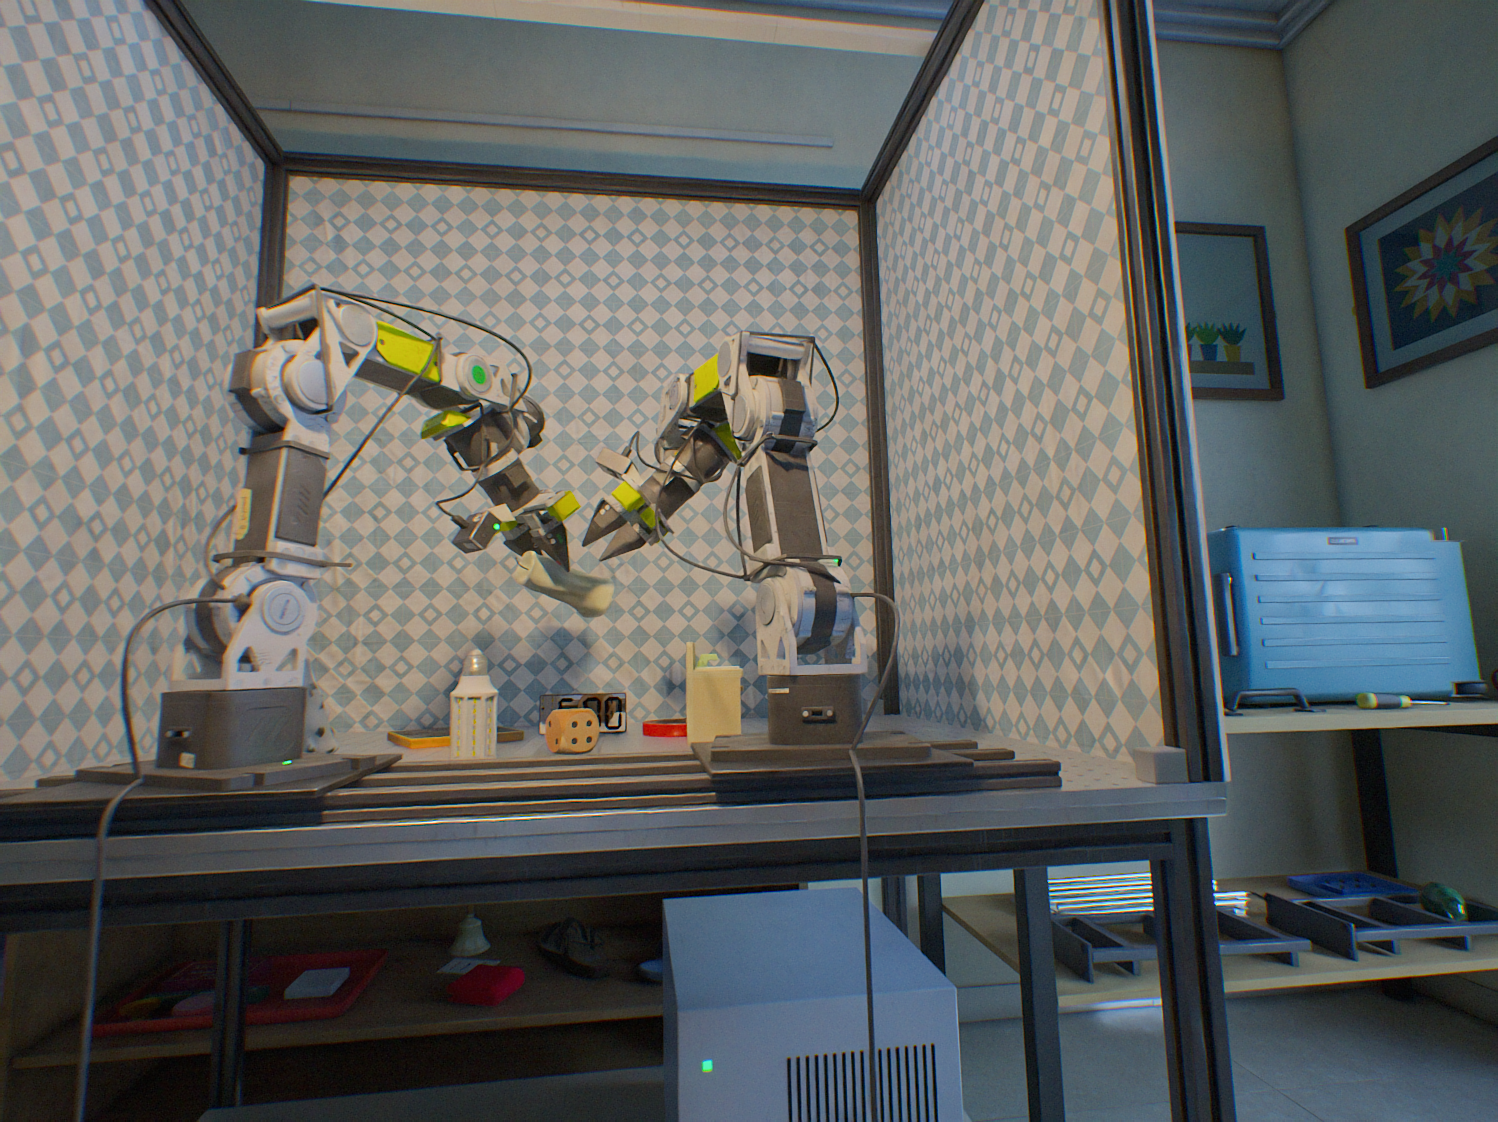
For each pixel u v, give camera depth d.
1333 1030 1.768
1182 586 0.649
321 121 1.938
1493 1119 1.427
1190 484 0.663
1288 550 1.589
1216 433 2.151
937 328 1.216
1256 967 1.397
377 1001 1.388
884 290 1.468
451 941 1.679
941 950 1.777
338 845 0.533
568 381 1.414
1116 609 0.771
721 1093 0.807
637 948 1.614
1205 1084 0.606
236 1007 1.170
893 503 1.421
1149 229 0.699
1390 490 2.023
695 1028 0.812
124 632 0.978
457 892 0.549
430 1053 1.599
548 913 1.738
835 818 0.584
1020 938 1.334
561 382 1.412
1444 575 1.629
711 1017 0.816
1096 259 0.802
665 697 1.363
